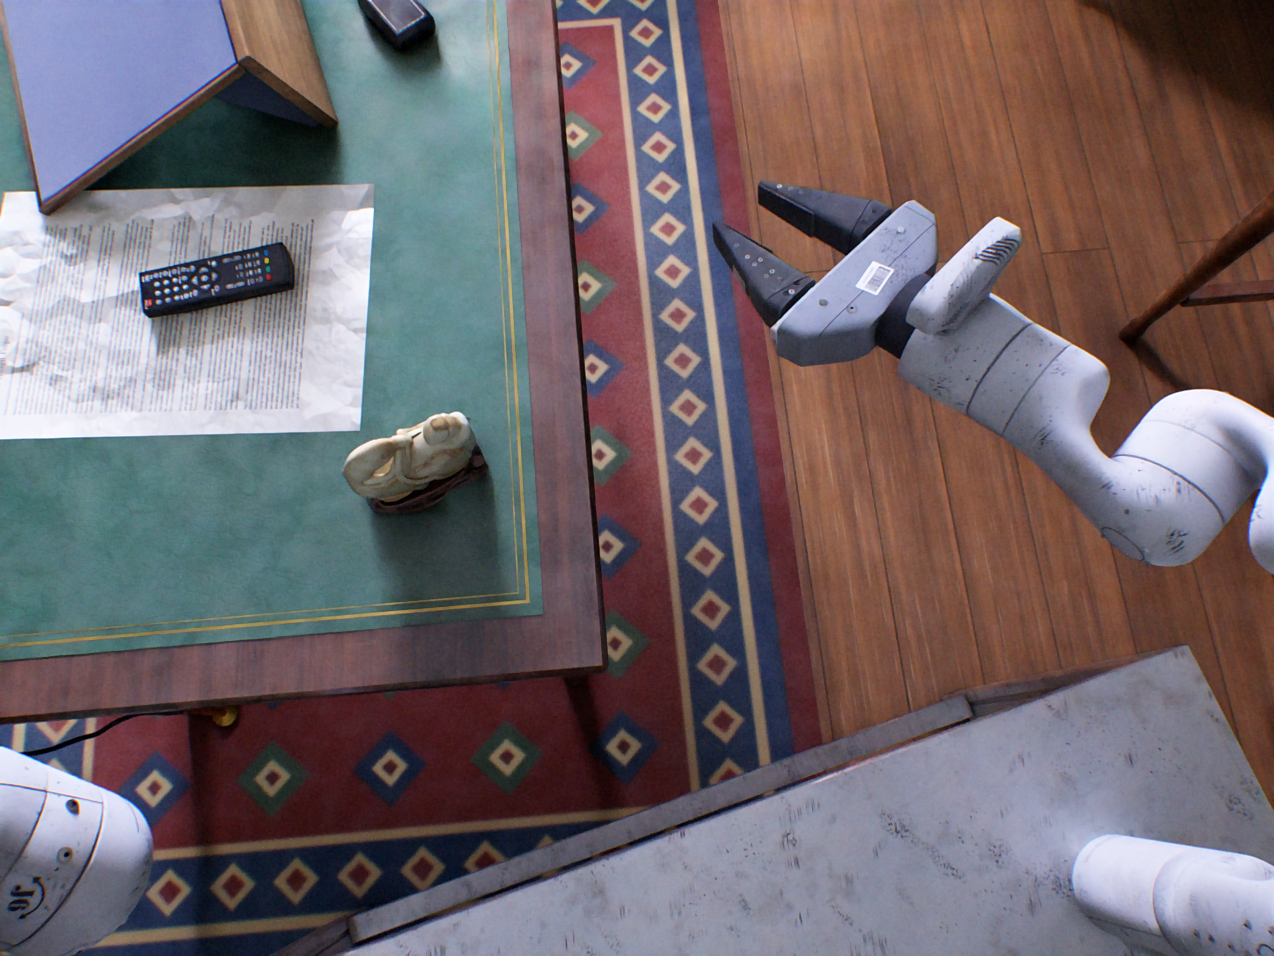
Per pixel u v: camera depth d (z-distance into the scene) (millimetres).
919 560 1694
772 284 629
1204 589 1675
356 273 1016
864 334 605
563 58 2007
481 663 896
